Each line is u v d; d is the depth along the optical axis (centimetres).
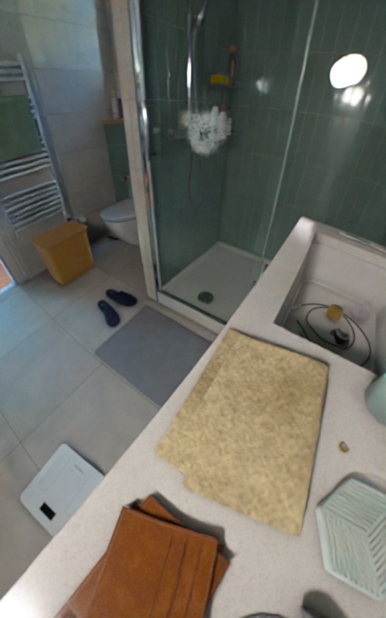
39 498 73.7
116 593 13.5
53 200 166.9
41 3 93.6
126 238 182.8
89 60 134.0
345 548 15.4
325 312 61.6
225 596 14.1
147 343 136.2
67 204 182.5
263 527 17.9
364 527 16.3
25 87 109.8
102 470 86.2
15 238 156.3
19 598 13.0
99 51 135.5
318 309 62.5
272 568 15.4
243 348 32.2
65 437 95.1
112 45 137.8
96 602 13.0
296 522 17.3
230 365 30.6
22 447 89.6
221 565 15.4
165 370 123.5
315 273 70.2
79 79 136.5
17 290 171.0
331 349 51.0
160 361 127.5
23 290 171.1
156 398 111.5
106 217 164.0
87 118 157.9
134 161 97.5
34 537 65.7
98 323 147.2
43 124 134.2
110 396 111.8
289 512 18.0
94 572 14.7
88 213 205.5
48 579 14.3
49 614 12.6
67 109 141.8
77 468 83.6
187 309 146.2
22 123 116.9
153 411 107.2
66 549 16.1
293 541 16.8
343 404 26.8
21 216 146.7
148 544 16.2
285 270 48.1
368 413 25.6
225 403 26.4
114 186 214.4
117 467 21.9
